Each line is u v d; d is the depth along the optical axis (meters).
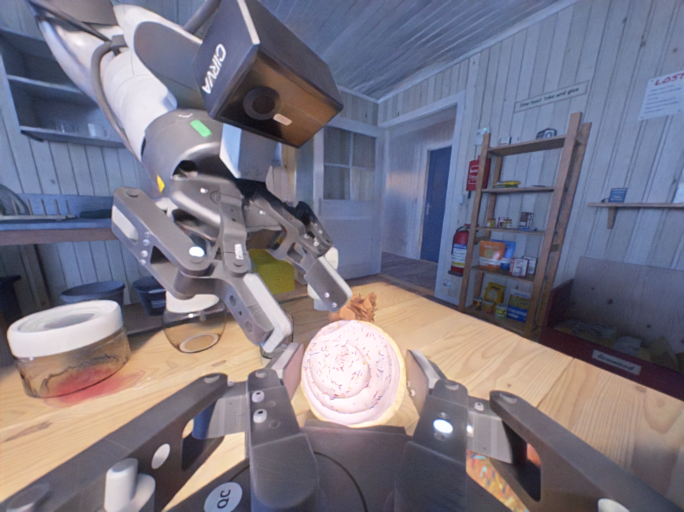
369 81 2.535
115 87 0.175
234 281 0.115
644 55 1.284
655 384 1.084
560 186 1.402
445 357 0.380
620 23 1.340
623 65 1.347
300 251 2.766
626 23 1.327
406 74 2.385
